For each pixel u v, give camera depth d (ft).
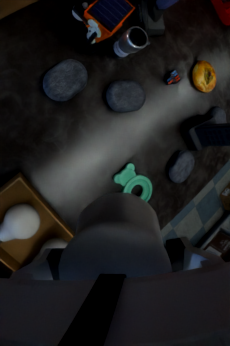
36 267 0.377
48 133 1.076
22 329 0.197
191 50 1.337
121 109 1.150
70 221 1.232
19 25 0.881
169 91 1.328
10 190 1.040
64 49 1.007
